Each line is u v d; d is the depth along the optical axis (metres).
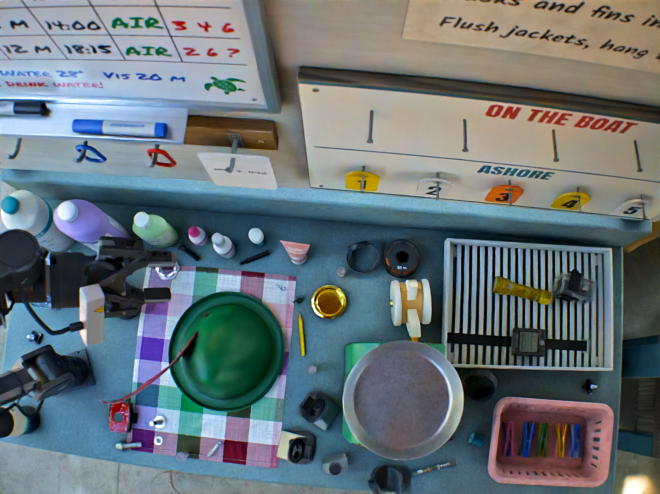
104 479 1.971
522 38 0.561
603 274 1.285
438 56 0.617
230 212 1.295
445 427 1.009
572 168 0.838
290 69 0.674
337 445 1.208
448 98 0.669
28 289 0.728
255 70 0.655
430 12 0.537
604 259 1.270
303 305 1.267
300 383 1.234
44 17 0.556
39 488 1.957
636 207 0.927
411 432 1.014
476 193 0.995
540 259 1.291
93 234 1.101
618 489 1.972
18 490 1.953
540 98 0.657
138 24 0.569
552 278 1.283
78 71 0.675
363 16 0.557
